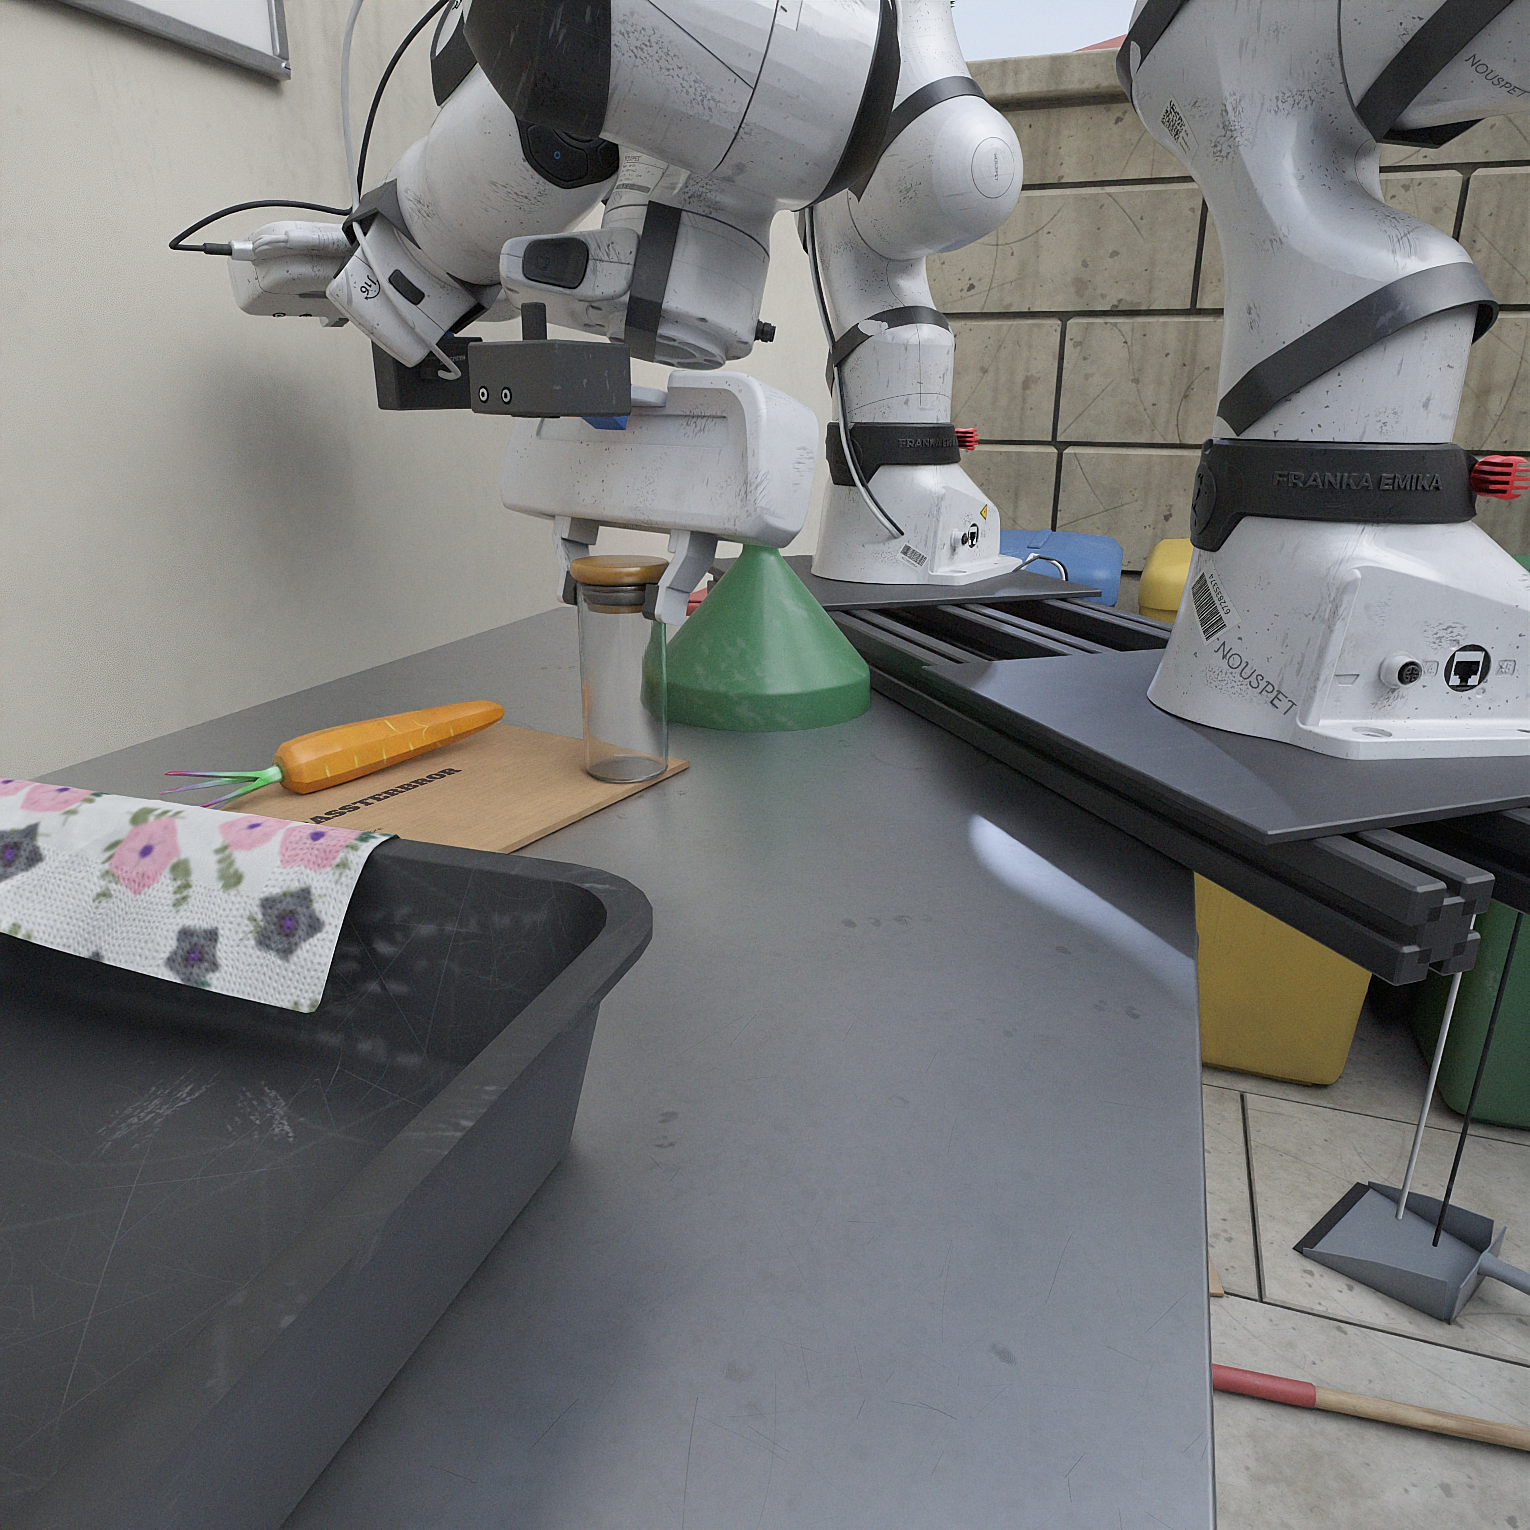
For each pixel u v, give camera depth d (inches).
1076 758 22.53
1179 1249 10.73
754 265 21.24
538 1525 8.02
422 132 36.04
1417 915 15.22
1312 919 16.90
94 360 26.06
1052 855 20.19
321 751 22.24
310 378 32.69
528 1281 10.28
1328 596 19.92
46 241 24.60
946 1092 13.18
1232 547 21.34
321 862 13.12
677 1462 8.52
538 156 21.59
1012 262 84.45
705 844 20.58
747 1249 10.70
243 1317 6.40
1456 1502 45.92
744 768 24.90
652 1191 11.48
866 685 29.42
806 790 23.51
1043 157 81.75
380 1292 8.26
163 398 27.99
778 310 69.50
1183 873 19.45
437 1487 8.29
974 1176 11.74
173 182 27.49
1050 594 37.57
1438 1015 73.72
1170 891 18.72
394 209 24.43
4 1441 8.47
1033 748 24.33
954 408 89.30
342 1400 8.15
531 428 23.74
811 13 16.87
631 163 20.83
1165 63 20.71
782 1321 9.85
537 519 45.56
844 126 17.79
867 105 17.70
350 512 35.00
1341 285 18.99
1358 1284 57.57
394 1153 7.83
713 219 20.51
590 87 16.81
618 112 17.34
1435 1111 71.88
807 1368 9.37
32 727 25.68
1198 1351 9.55
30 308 24.44
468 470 40.66
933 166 33.05
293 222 25.81
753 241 21.05
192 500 29.21
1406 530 19.96
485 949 12.78
